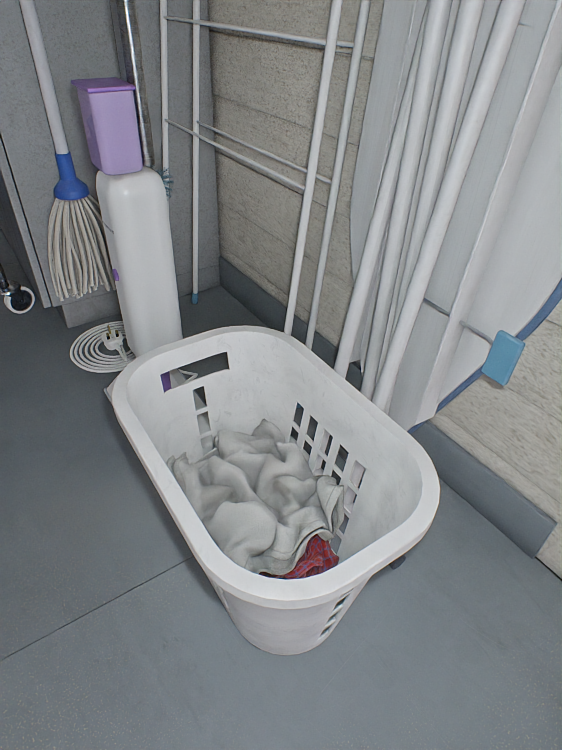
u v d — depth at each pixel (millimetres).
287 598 418
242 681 635
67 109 1000
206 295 1410
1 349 1184
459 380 677
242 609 549
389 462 588
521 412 721
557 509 724
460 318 627
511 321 587
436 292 669
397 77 627
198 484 650
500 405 749
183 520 475
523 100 473
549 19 468
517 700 625
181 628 685
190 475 659
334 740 588
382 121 666
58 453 931
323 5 781
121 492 864
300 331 1150
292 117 932
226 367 1150
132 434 563
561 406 658
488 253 580
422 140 553
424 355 718
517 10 445
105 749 576
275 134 1003
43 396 1056
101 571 748
